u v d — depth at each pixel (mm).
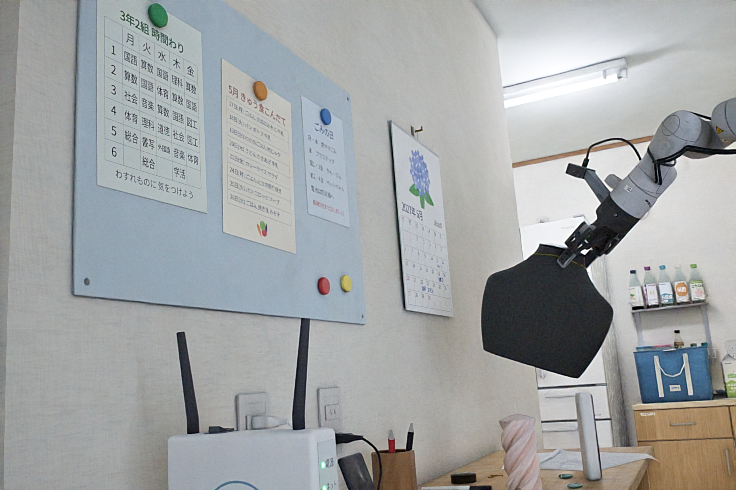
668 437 3600
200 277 911
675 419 3597
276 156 1130
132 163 825
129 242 804
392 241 1543
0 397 640
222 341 943
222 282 953
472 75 2434
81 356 724
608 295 4221
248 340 998
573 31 2912
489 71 2691
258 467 587
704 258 4097
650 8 2758
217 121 997
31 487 647
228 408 933
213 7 1030
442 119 2026
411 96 1806
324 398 1158
